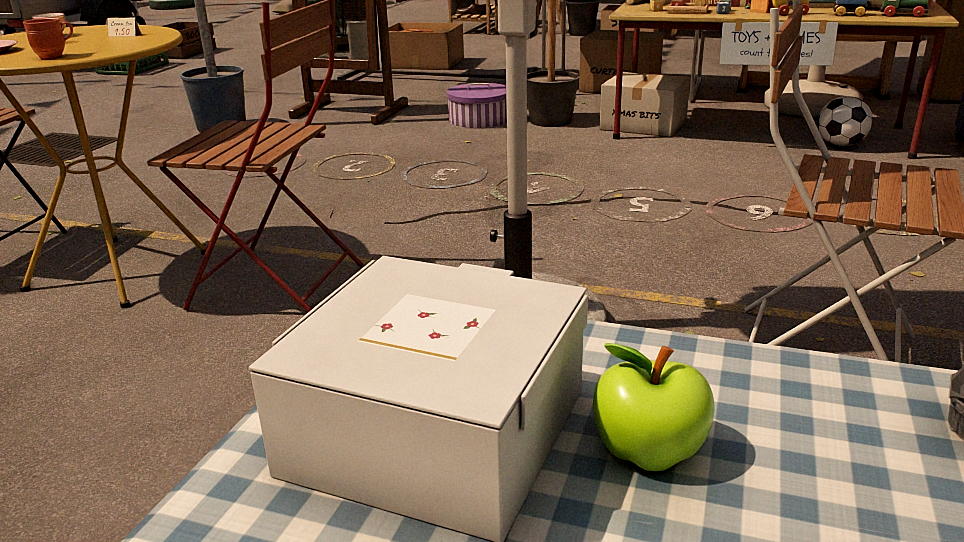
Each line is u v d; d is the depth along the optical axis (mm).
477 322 535
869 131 3658
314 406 487
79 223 2937
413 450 469
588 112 4105
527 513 497
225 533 490
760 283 2344
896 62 4924
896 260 2453
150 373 2010
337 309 558
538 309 549
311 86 4257
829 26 3144
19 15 5275
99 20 5695
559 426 562
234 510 508
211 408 1866
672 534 478
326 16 2162
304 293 2379
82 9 5682
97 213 3028
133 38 2280
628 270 2449
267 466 545
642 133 3725
